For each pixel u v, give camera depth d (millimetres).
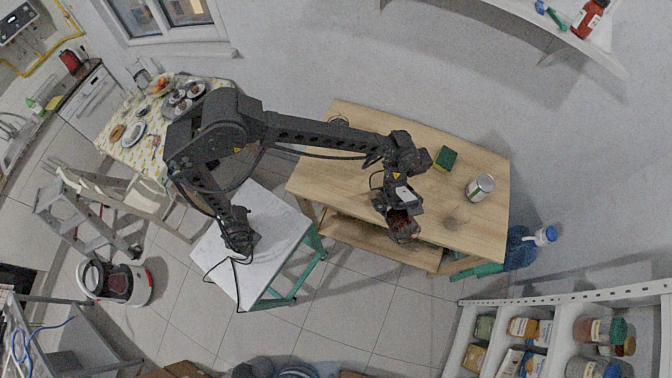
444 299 1350
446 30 563
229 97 277
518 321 774
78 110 1150
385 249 1284
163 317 1223
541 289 1022
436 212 789
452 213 788
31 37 677
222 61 981
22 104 813
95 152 1458
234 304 1310
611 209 677
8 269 689
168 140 276
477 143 930
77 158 1277
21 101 796
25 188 830
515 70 568
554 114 616
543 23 292
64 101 1022
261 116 307
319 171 845
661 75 270
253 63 951
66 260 1286
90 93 1209
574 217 932
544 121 664
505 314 854
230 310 1292
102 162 1568
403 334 1264
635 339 341
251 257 663
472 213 788
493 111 750
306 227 771
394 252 1277
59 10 662
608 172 654
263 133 326
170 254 1414
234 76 1069
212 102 267
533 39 453
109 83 1358
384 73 807
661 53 235
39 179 943
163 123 958
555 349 472
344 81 910
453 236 754
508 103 687
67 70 1123
